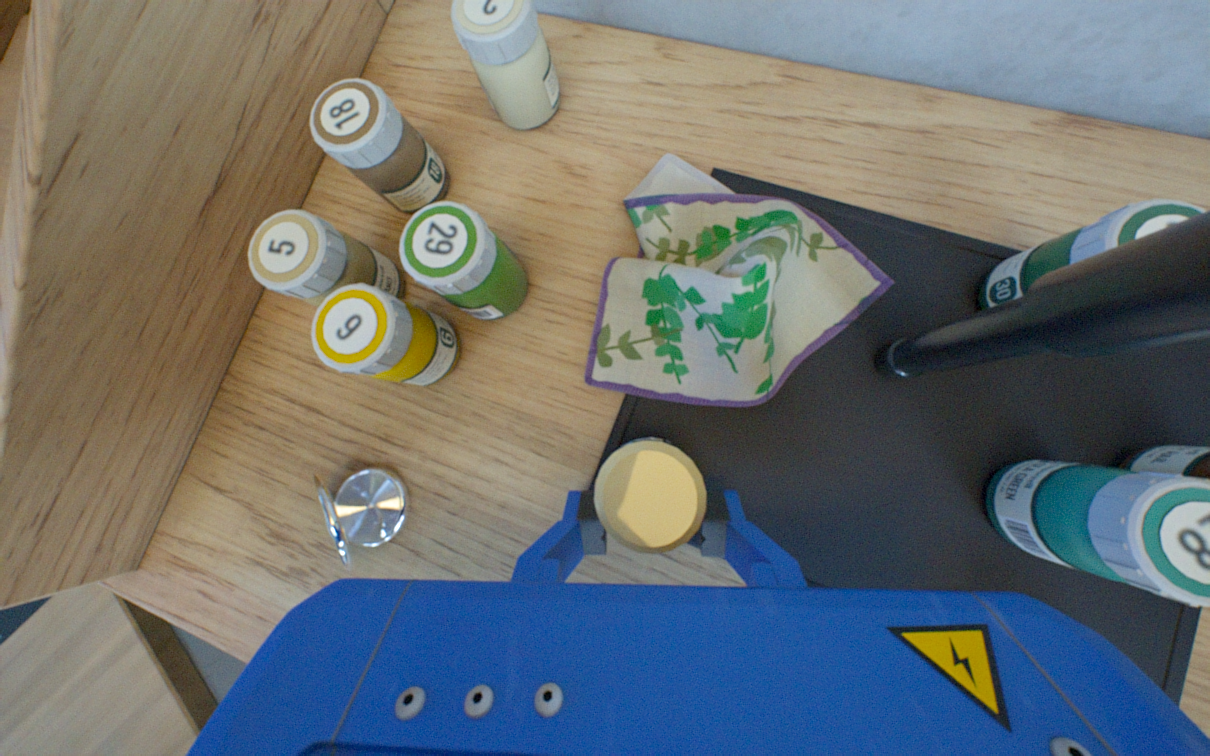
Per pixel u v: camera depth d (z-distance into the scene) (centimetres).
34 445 15.5
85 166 14.5
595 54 21.7
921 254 18.0
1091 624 15.3
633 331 18.5
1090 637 9.1
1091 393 16.4
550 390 19.3
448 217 15.2
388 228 21.6
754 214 18.6
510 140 21.5
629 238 19.9
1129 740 7.5
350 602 11.2
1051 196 17.9
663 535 12.5
